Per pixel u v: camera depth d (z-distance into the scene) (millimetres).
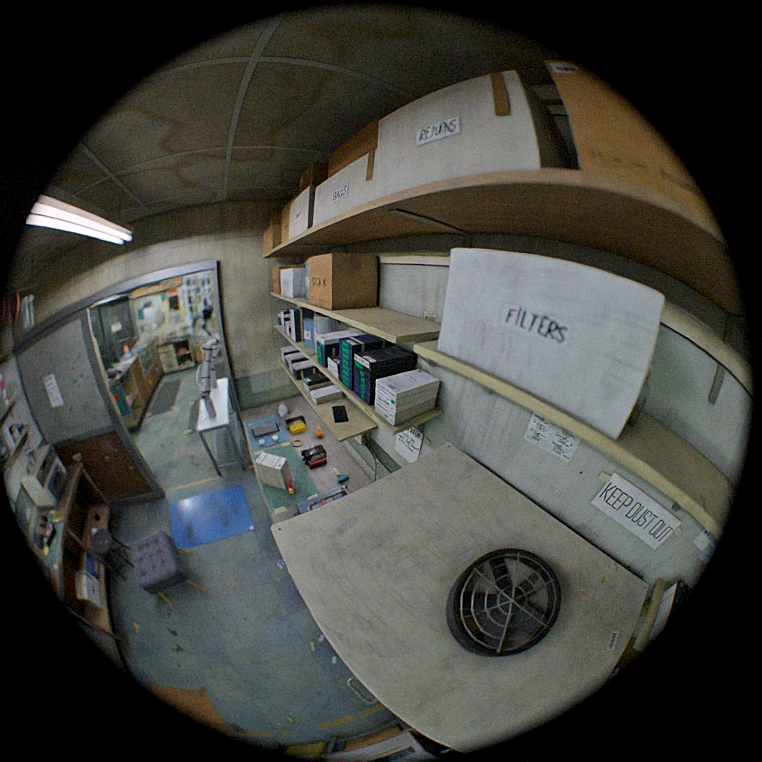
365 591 306
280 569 1348
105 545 599
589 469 369
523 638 169
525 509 447
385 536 417
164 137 232
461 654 176
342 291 808
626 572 173
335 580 323
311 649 790
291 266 1402
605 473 330
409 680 141
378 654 193
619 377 179
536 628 172
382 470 1250
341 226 570
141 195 536
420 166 282
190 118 215
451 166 239
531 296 267
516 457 558
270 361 1969
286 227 1067
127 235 626
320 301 880
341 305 830
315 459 1449
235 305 1598
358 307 875
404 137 275
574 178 108
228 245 1358
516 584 281
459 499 499
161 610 623
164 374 4267
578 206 152
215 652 533
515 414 544
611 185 77
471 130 180
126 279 942
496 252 292
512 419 554
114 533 969
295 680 526
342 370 889
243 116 333
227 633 727
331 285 776
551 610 192
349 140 448
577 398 238
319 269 828
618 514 278
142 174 367
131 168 269
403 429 686
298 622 973
